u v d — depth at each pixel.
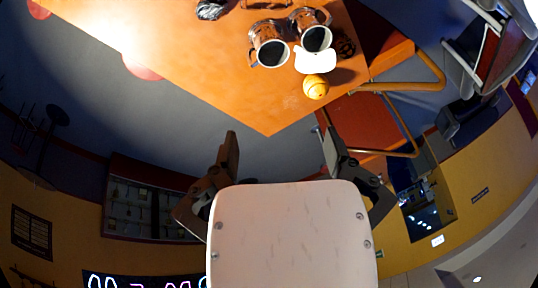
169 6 0.362
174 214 0.113
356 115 2.066
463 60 1.082
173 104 1.991
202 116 2.284
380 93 2.010
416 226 6.262
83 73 1.197
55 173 1.496
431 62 0.584
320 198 0.104
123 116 1.906
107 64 1.268
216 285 0.068
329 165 0.162
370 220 0.104
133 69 0.749
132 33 0.384
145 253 2.373
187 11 0.392
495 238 1.171
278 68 0.634
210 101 0.705
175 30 0.429
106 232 1.740
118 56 1.258
